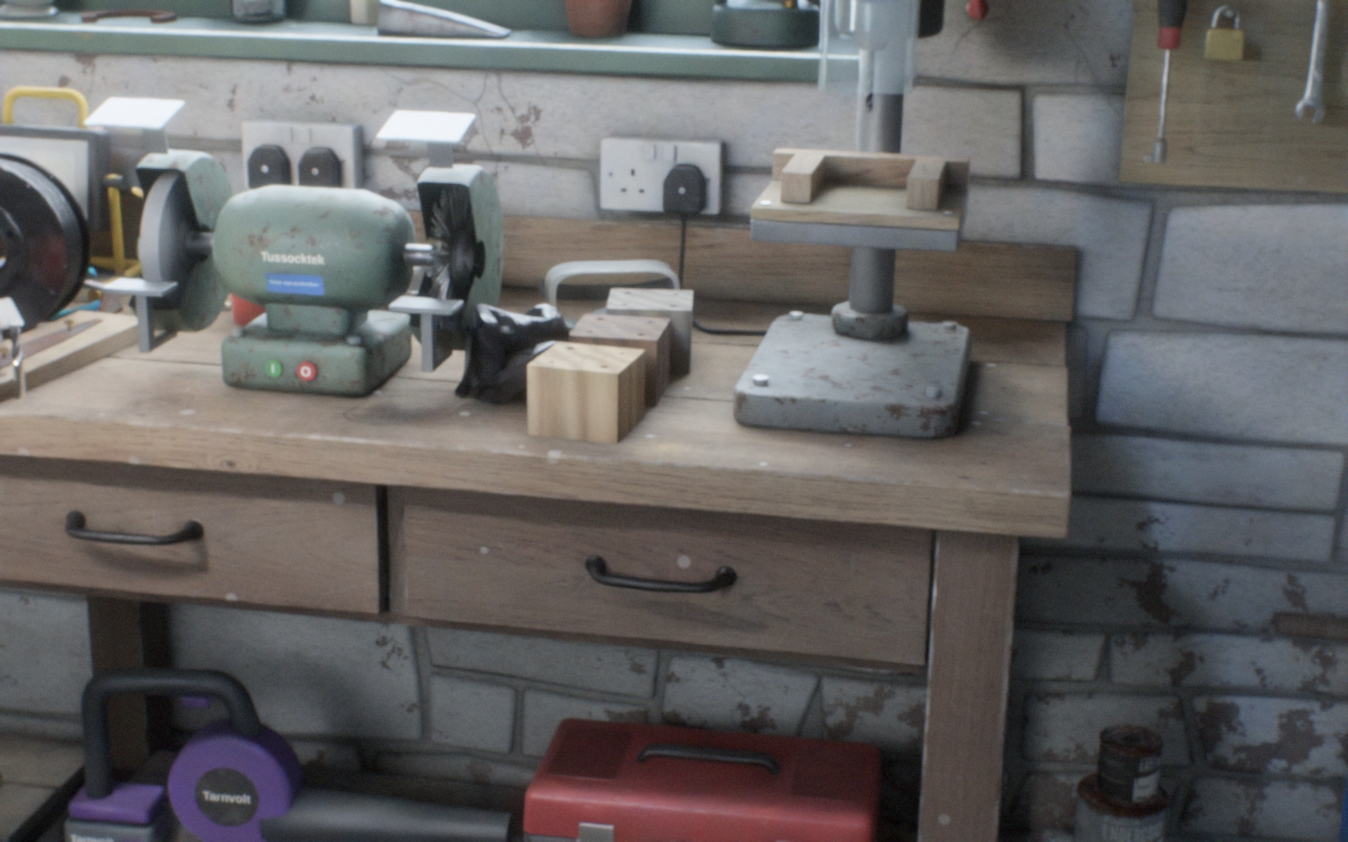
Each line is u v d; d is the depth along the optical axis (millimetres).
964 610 1880
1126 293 2396
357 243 2017
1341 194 2320
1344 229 2328
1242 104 2283
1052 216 2389
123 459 1971
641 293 2202
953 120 2374
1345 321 2356
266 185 2498
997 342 2298
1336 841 2551
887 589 1897
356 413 1996
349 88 2509
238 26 2599
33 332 2191
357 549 1995
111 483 2027
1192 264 2373
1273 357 2387
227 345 2052
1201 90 2288
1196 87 2288
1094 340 2431
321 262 2020
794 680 2631
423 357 1990
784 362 2069
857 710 2624
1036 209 2390
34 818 2589
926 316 2411
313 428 1946
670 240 2462
